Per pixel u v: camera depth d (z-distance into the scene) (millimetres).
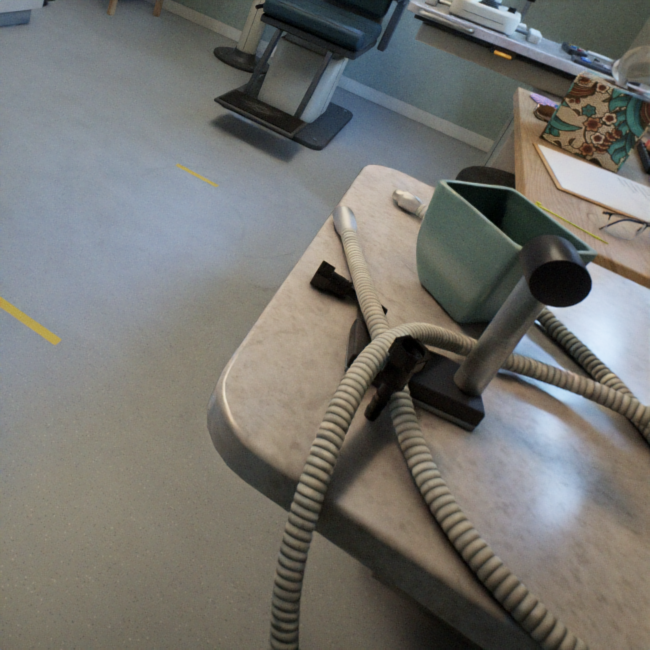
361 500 303
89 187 1961
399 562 289
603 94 1137
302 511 288
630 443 403
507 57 1809
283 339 393
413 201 613
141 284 1616
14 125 2174
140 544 1022
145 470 1145
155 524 1059
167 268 1710
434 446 350
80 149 2164
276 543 1094
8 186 1830
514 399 408
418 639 1019
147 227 1859
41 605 901
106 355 1364
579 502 344
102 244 1718
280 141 2789
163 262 1729
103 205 1893
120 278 1612
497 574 275
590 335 512
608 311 560
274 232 2058
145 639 902
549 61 1794
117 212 1882
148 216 1914
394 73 3720
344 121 3224
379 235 559
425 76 3643
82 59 2956
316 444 303
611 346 507
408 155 3136
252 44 3637
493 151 2118
